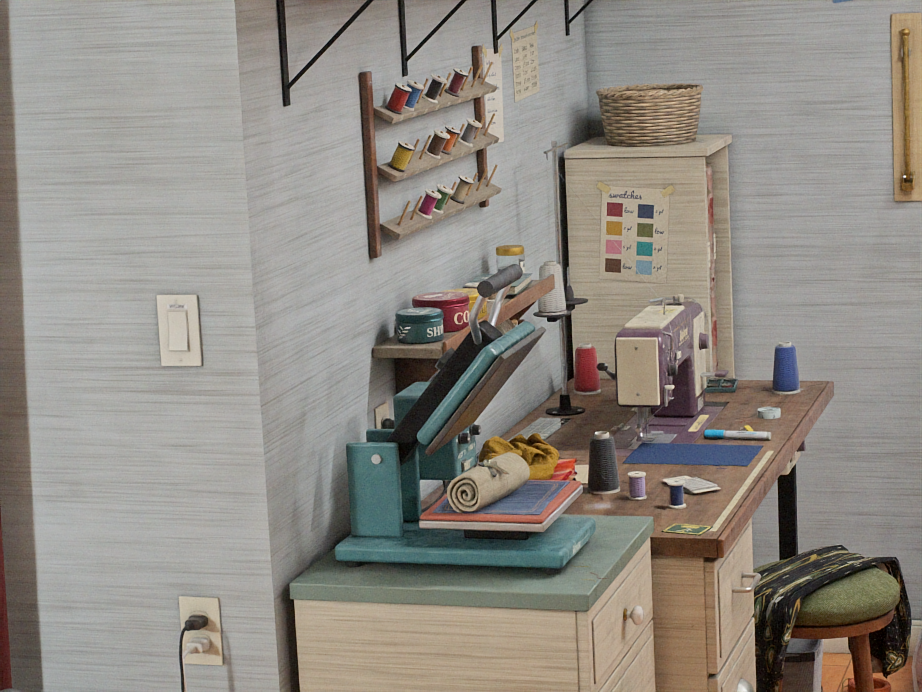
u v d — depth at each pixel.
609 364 5.555
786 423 4.975
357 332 4.183
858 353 5.707
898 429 5.713
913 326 5.656
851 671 5.705
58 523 3.892
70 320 3.816
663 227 5.454
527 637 3.715
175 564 3.842
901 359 5.679
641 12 5.707
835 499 5.791
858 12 5.556
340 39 4.090
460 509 3.806
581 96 5.727
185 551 3.832
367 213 4.230
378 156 4.286
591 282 5.531
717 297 5.740
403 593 3.755
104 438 3.837
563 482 3.969
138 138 3.721
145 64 3.694
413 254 4.484
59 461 3.869
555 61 5.489
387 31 4.331
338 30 3.790
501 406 5.069
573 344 5.572
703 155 5.393
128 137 3.726
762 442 4.811
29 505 3.901
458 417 3.752
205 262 3.727
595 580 3.739
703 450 4.762
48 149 3.770
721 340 5.757
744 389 5.344
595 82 5.773
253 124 3.710
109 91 3.720
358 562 3.884
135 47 3.694
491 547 3.814
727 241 5.707
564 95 5.570
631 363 4.750
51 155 3.771
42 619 3.935
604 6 5.731
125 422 3.821
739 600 4.344
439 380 3.857
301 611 3.822
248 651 3.833
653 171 5.438
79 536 3.885
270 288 3.783
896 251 5.634
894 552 5.772
